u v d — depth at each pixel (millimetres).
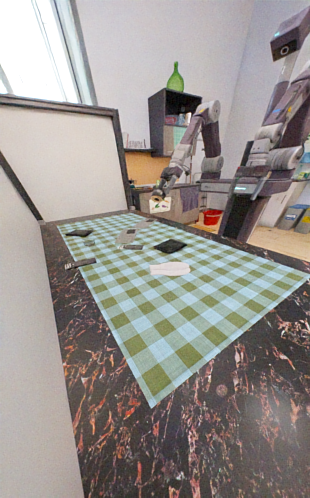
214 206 3536
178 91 1682
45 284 427
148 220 1030
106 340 301
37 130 843
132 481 162
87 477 165
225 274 469
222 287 418
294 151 607
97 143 1012
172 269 495
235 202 1074
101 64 1478
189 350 276
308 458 169
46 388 191
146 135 2046
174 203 2286
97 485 161
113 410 211
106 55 1462
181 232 806
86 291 431
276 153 651
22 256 370
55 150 928
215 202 3468
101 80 1539
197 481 160
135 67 1614
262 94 2124
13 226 435
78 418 206
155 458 174
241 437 185
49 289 438
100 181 1156
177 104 1985
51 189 1031
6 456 109
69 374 252
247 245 638
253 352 269
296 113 556
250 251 592
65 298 410
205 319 331
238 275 462
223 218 1208
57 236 844
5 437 115
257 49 1974
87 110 871
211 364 255
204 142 813
